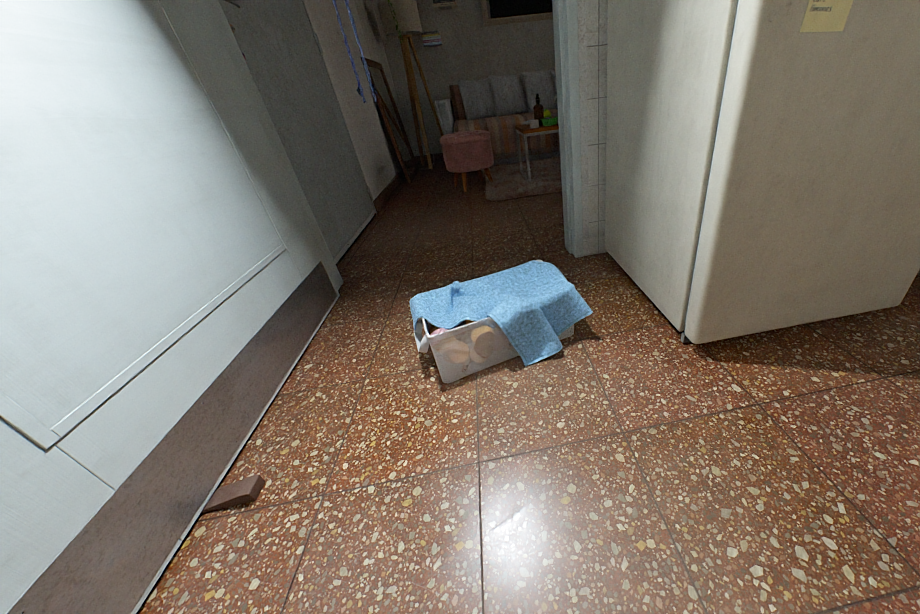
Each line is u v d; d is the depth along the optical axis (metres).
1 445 0.407
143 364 0.575
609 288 1.178
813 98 0.572
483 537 0.557
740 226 0.675
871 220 0.718
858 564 0.479
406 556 0.546
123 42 0.638
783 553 0.498
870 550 0.491
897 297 0.850
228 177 0.845
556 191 2.306
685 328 0.850
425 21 3.355
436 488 0.636
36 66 0.502
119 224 0.578
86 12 0.583
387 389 0.871
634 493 0.591
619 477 0.618
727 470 0.608
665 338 0.927
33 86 0.495
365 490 0.647
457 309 0.916
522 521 0.572
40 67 0.507
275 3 1.453
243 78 1.017
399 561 0.541
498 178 2.746
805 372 0.778
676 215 0.801
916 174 0.678
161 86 0.702
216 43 0.883
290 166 1.189
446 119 2.917
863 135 0.619
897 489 0.554
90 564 0.467
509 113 3.336
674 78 0.719
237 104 0.923
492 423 0.748
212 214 0.777
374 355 0.996
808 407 0.700
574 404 0.769
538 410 0.765
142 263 0.605
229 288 0.785
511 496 0.609
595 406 0.758
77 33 0.564
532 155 3.217
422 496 0.626
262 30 1.321
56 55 0.529
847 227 0.717
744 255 0.712
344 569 0.539
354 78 2.331
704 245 0.714
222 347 0.742
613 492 0.597
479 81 3.240
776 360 0.818
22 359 0.436
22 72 0.485
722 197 0.641
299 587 0.525
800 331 0.895
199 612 0.511
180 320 0.657
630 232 1.082
